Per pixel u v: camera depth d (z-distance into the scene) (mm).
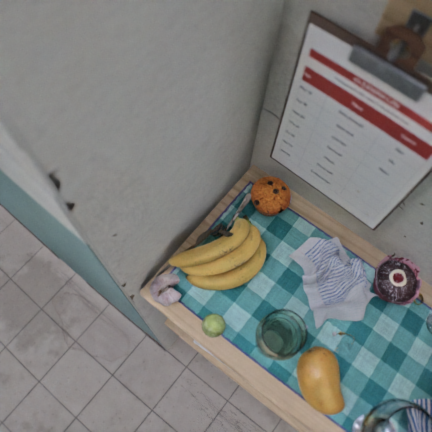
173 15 327
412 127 432
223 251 660
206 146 575
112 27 278
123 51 304
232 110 573
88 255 549
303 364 613
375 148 495
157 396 1417
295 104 538
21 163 335
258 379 648
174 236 707
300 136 580
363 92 445
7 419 1347
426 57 406
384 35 375
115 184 422
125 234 523
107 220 456
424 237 647
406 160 473
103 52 287
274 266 735
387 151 484
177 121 453
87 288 1580
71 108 295
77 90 289
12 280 1576
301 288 719
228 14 399
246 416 1400
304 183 765
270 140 733
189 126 487
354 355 670
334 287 703
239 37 451
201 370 1465
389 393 643
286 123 580
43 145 294
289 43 537
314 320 694
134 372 1449
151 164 464
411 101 409
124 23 286
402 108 423
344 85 456
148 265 682
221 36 416
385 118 450
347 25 456
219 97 508
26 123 266
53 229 631
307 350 645
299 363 622
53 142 301
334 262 708
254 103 634
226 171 732
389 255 693
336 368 610
